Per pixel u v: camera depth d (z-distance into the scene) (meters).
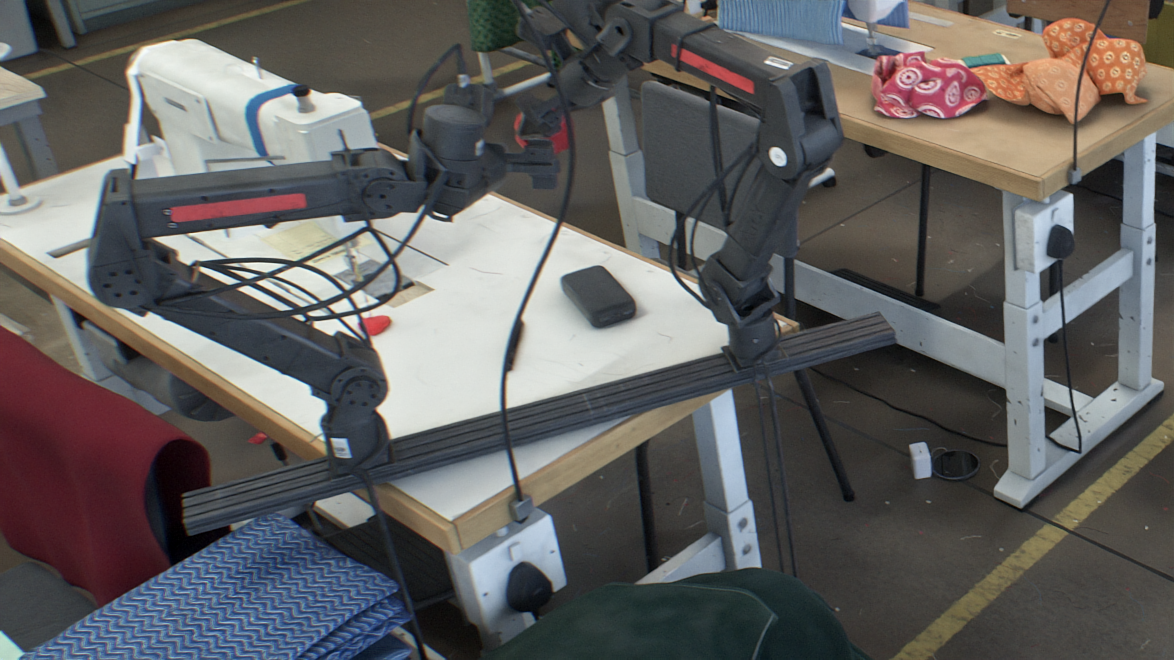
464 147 1.585
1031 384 2.741
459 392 1.873
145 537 1.740
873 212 3.942
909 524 2.814
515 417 1.791
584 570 2.697
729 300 1.837
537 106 1.785
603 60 1.759
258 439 3.042
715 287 1.824
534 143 1.717
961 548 2.754
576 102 1.811
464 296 2.082
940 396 3.189
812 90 1.700
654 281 2.120
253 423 1.869
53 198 2.343
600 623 1.657
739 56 1.658
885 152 3.232
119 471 1.685
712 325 2.016
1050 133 2.575
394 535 2.620
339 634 1.632
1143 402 3.134
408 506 1.677
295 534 1.755
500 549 1.759
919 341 2.873
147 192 1.457
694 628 1.674
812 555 2.735
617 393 1.842
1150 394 3.150
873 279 3.494
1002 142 2.541
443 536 1.651
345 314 1.637
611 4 1.753
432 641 2.537
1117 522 2.821
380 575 1.703
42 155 2.684
